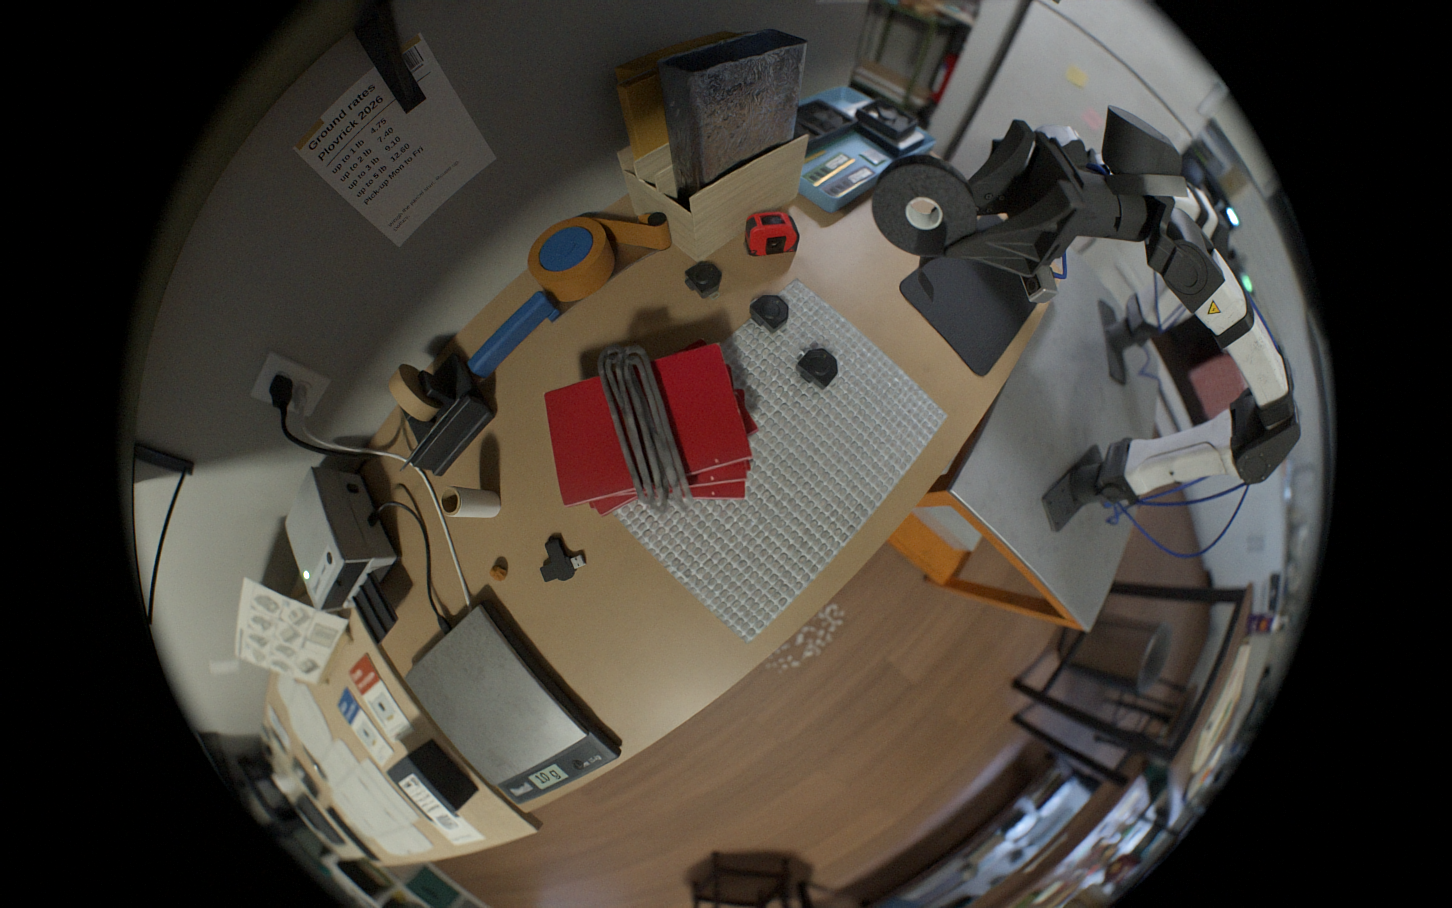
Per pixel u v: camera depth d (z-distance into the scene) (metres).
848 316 0.451
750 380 0.432
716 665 0.372
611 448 0.336
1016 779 0.870
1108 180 0.134
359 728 0.312
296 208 0.137
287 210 0.128
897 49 1.263
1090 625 0.413
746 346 0.442
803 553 0.394
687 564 0.392
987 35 0.607
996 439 0.483
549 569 0.383
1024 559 0.446
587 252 0.412
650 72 0.280
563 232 0.421
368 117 0.139
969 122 1.180
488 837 0.287
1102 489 0.369
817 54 0.440
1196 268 0.099
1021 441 0.482
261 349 0.180
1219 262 0.080
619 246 0.470
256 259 0.122
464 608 0.380
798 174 0.441
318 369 0.277
